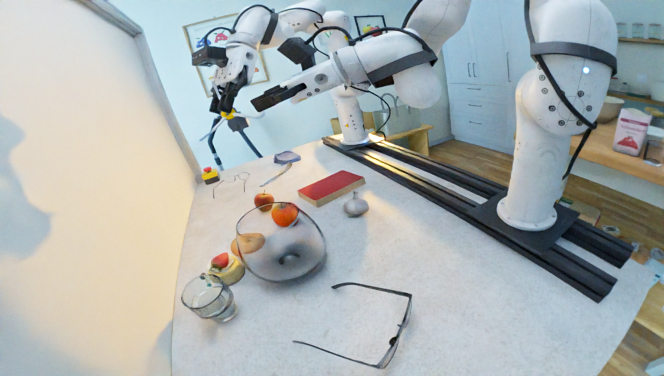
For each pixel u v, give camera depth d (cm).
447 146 279.1
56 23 23.5
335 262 47.0
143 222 46.9
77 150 30.5
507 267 35.1
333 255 49.0
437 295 34.6
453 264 39.5
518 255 36.5
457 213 50.5
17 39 14.9
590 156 50.0
